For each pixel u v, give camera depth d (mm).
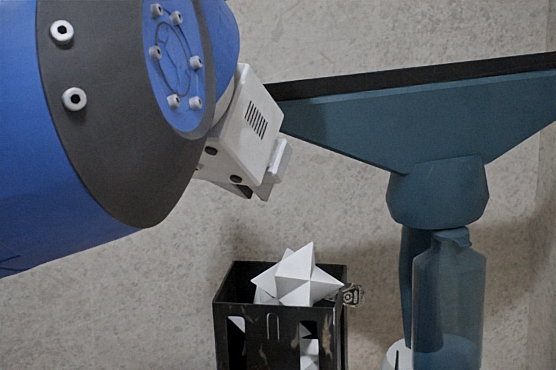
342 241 853
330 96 656
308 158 816
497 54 833
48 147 254
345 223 848
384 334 901
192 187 796
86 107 254
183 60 297
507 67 690
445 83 676
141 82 264
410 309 772
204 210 806
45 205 265
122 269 803
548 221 878
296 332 629
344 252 858
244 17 759
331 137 663
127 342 828
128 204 272
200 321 841
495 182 877
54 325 804
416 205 692
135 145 266
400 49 806
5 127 253
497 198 884
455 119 685
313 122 655
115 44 260
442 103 678
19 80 251
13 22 254
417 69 670
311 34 779
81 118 254
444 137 688
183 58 298
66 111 252
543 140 867
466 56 825
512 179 881
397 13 794
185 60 299
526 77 691
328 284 639
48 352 810
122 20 263
